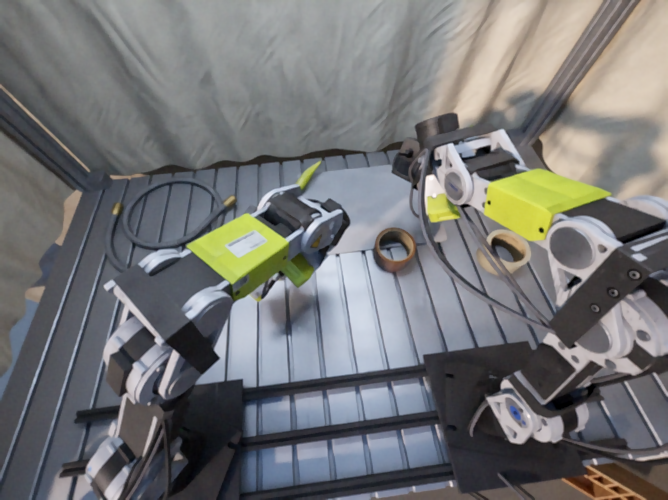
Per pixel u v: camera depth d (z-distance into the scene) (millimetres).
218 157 822
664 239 202
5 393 544
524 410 359
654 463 285
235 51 594
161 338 213
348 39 592
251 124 747
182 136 723
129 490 299
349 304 614
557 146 759
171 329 218
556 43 650
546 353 305
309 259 393
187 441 422
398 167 512
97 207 765
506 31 608
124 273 243
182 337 227
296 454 497
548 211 252
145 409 299
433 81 690
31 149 654
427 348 567
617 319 219
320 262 401
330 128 784
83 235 716
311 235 325
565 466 451
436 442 501
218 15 535
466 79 699
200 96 665
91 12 501
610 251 207
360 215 722
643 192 597
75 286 648
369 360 558
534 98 757
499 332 580
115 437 343
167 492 307
